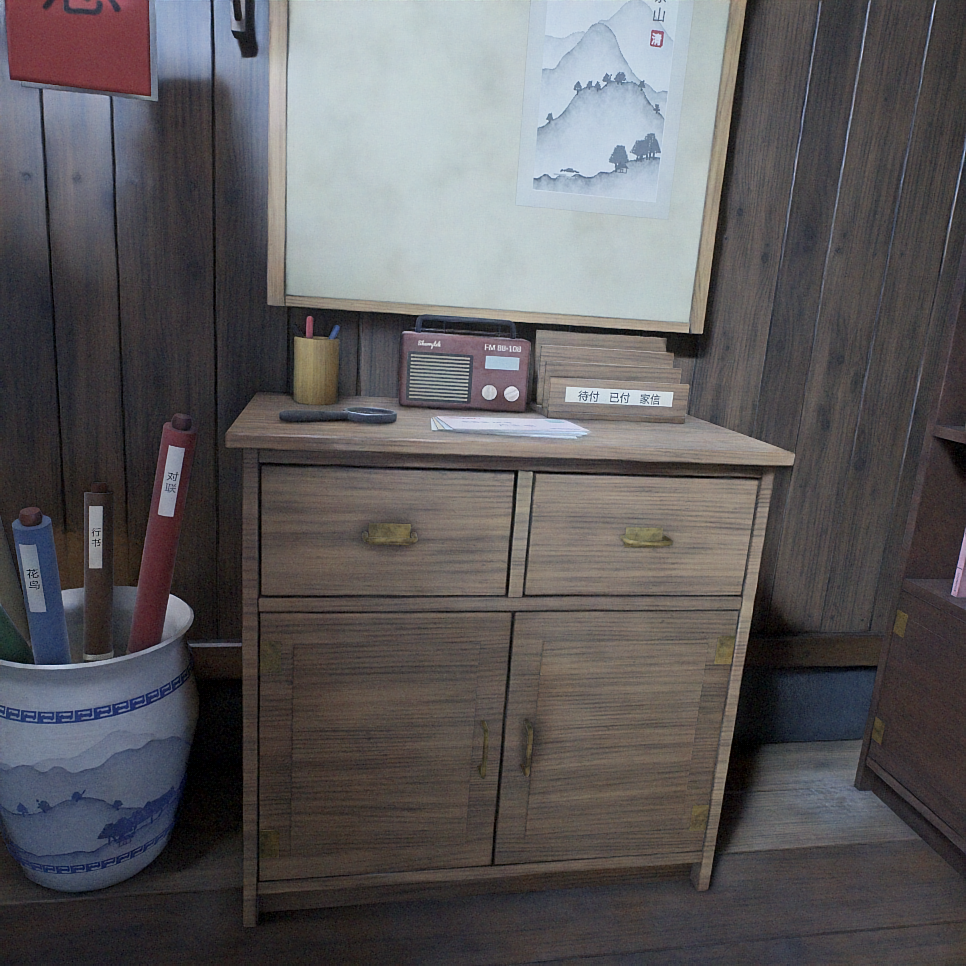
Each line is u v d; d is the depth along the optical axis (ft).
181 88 4.396
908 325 5.568
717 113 4.790
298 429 3.599
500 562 3.847
